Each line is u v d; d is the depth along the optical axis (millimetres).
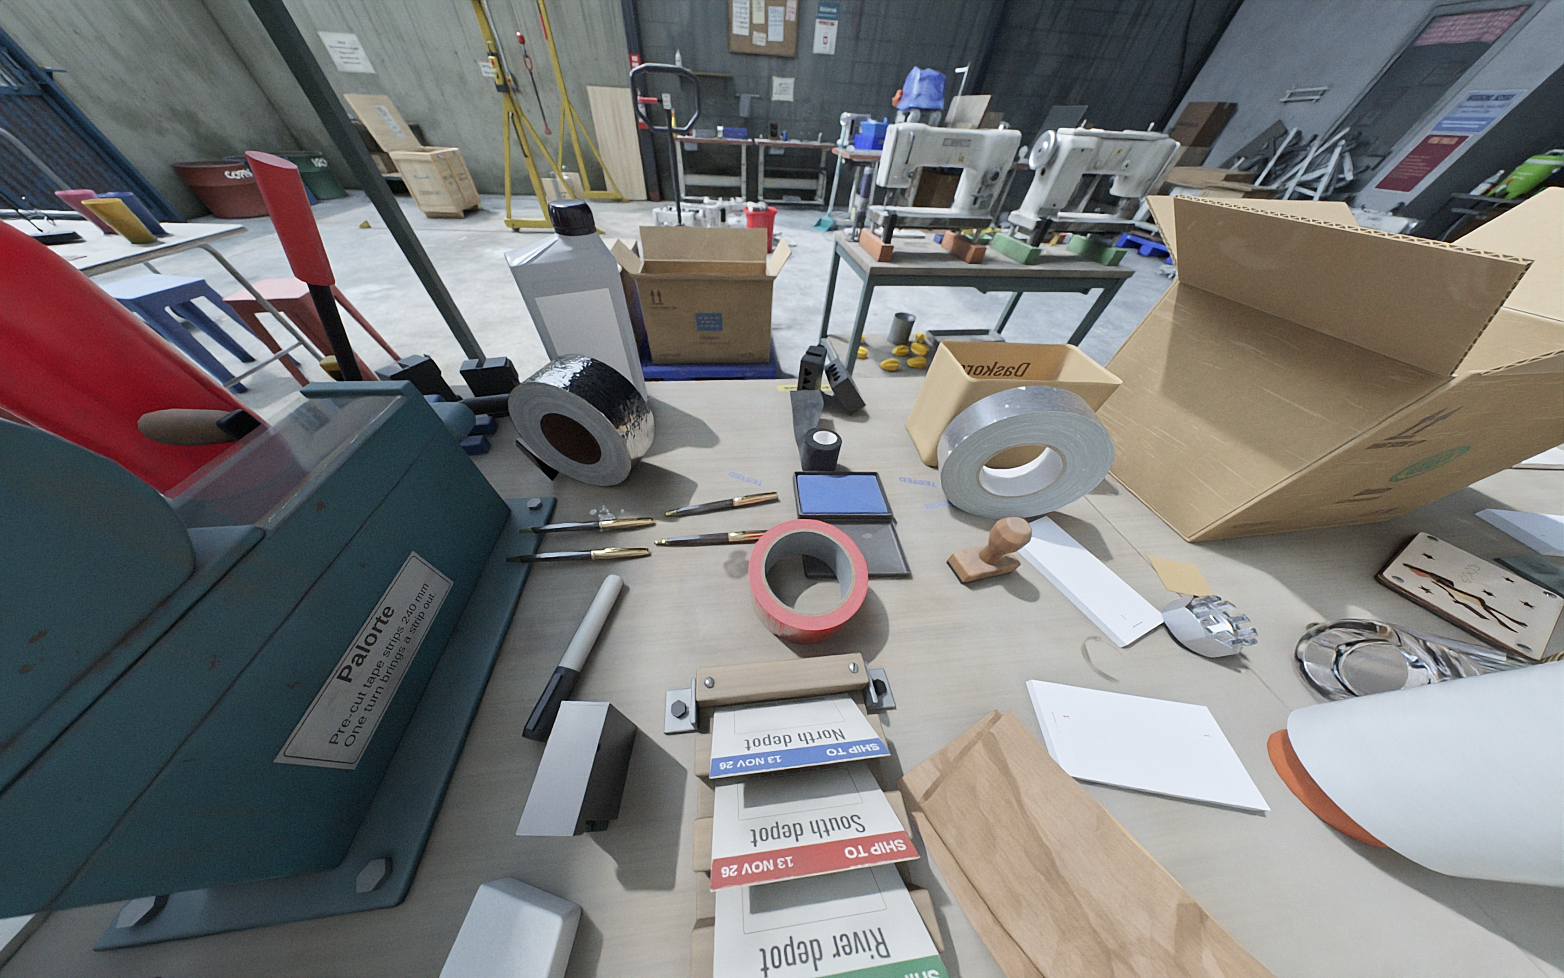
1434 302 234
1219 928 197
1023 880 207
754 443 497
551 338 421
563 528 369
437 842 221
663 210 3798
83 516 132
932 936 181
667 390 580
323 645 204
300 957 190
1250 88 4847
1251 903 218
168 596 151
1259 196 3829
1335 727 235
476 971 171
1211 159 5259
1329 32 4213
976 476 383
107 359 236
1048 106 5550
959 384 400
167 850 145
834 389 519
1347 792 225
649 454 473
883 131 4206
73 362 226
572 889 210
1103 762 256
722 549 376
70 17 3278
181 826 149
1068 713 277
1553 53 3107
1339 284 271
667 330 1778
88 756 129
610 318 440
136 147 3617
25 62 2968
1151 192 5627
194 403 273
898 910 181
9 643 117
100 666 133
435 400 439
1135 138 1288
